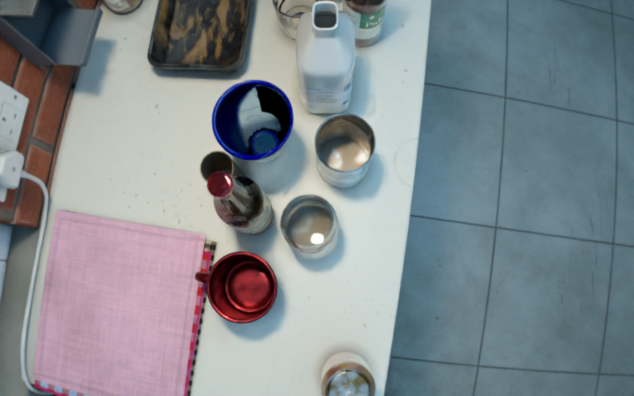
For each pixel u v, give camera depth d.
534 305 1.563
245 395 0.676
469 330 1.554
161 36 0.744
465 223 1.615
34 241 0.719
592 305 1.558
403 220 0.716
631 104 1.679
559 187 1.629
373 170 0.729
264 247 0.712
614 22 1.738
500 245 1.599
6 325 0.696
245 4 0.775
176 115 0.747
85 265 0.705
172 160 0.736
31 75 0.639
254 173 0.730
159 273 0.702
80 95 0.757
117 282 0.701
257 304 0.695
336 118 0.637
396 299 0.697
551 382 1.517
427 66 1.708
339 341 0.688
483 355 1.539
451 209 1.622
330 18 0.631
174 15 0.773
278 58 0.761
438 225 1.614
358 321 0.693
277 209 0.721
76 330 0.688
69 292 0.698
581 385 1.511
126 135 0.743
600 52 1.715
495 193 1.629
